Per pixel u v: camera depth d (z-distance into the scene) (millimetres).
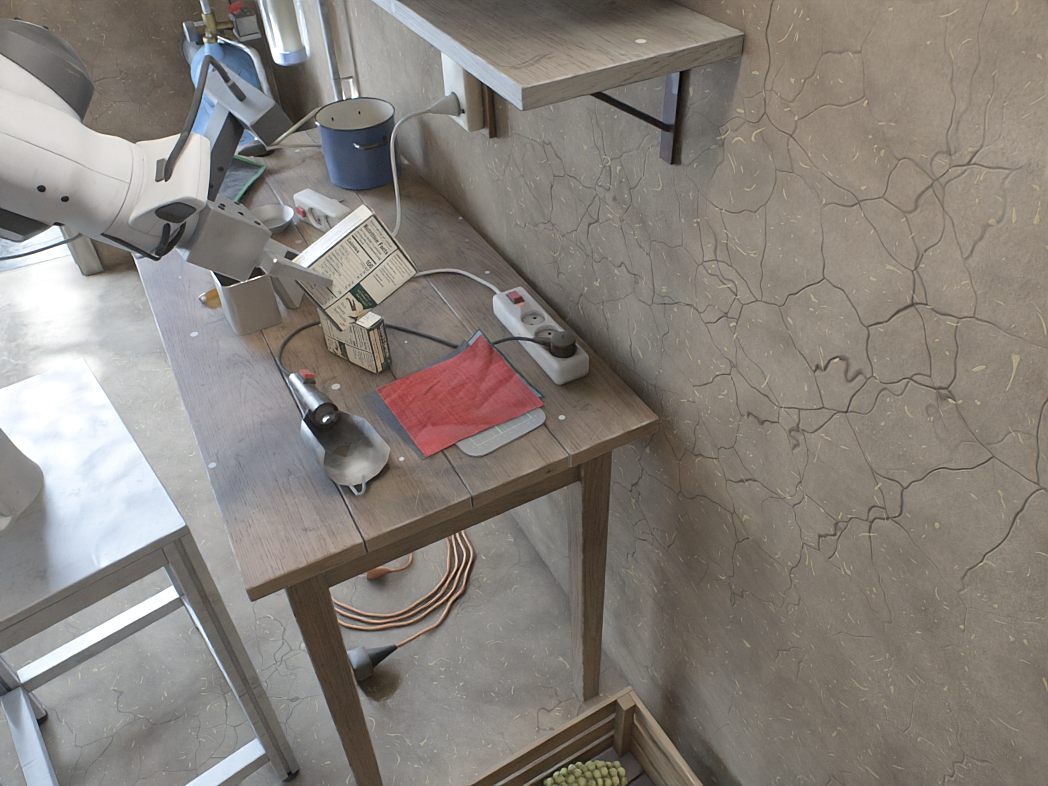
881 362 767
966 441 711
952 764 875
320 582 1082
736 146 845
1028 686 745
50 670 1633
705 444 1102
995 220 618
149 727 1675
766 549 1055
